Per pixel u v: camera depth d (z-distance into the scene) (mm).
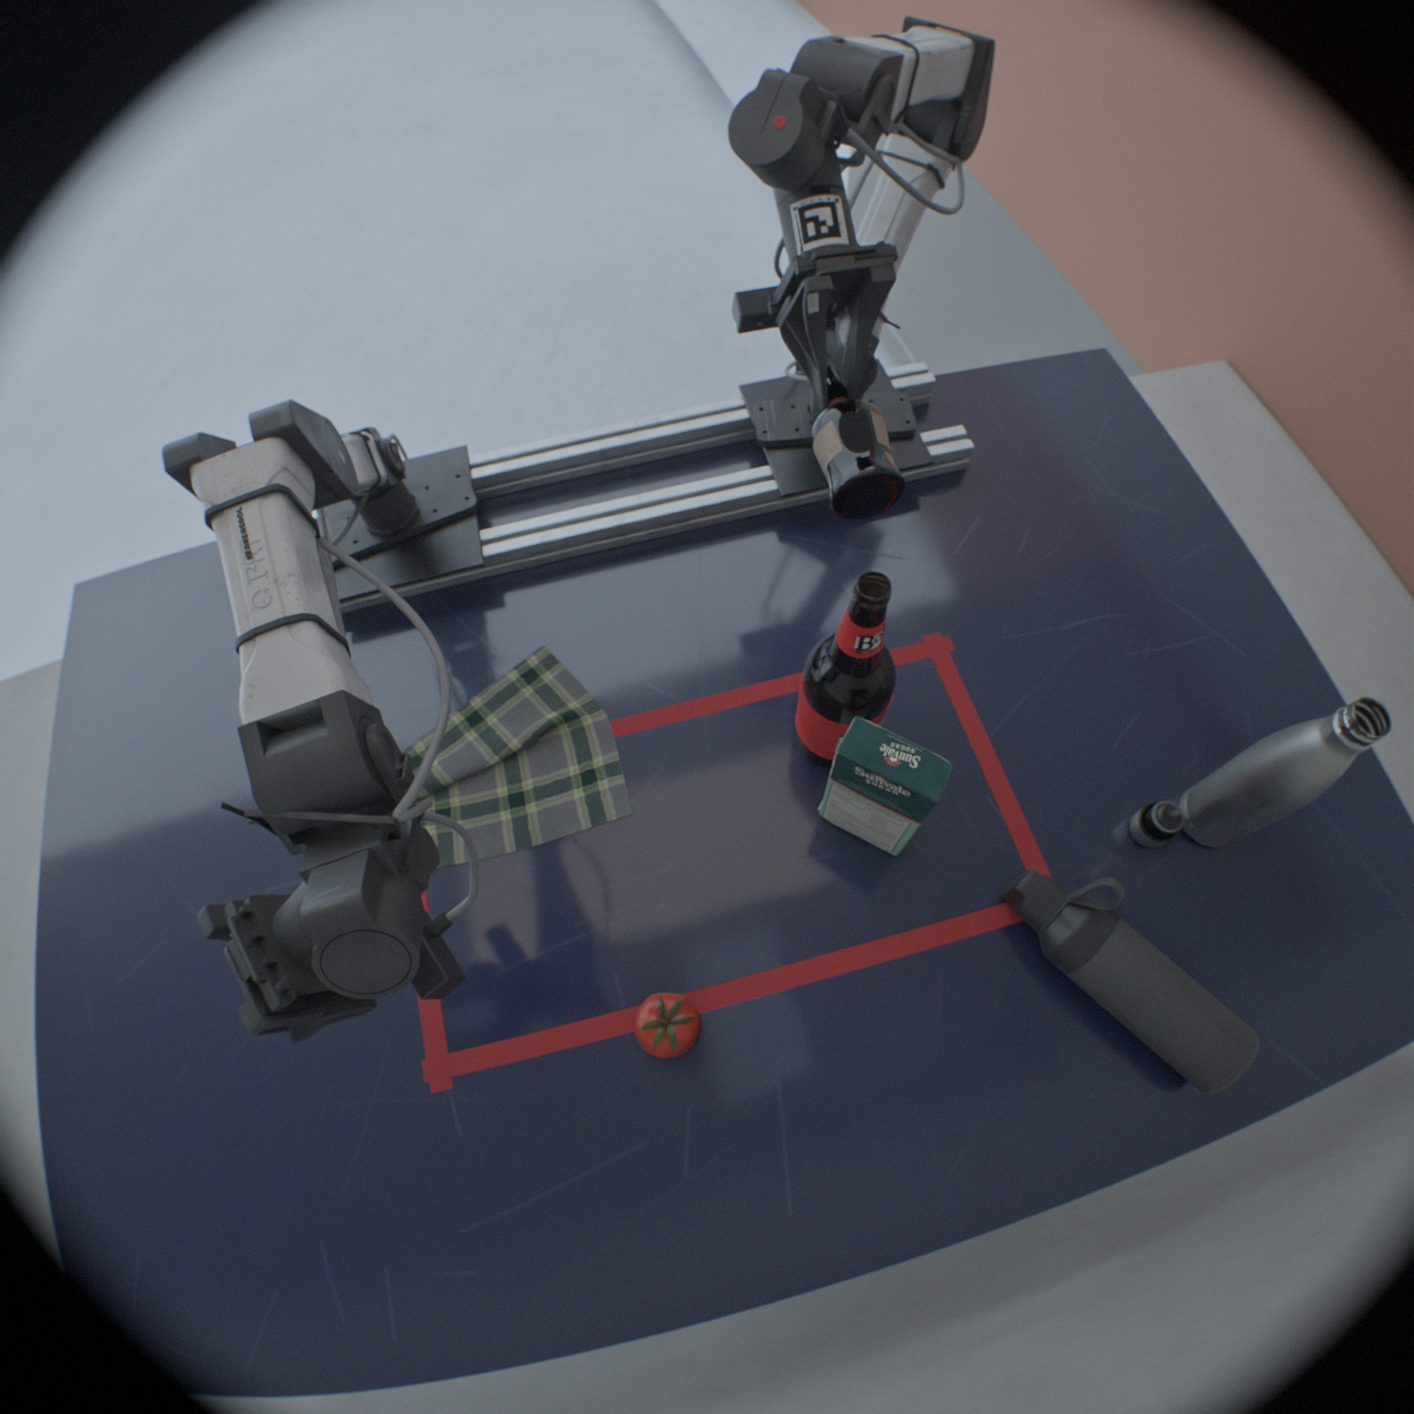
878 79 515
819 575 895
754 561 905
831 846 756
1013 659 843
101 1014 689
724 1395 652
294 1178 631
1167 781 778
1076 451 974
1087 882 736
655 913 731
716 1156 641
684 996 673
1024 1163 631
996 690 827
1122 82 2131
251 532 435
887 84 518
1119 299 2546
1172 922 716
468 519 882
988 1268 769
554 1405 730
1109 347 5209
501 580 900
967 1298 707
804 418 927
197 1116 651
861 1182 629
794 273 554
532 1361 571
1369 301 1652
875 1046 677
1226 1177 750
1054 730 805
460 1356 571
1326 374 1863
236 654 865
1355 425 1828
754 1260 605
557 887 743
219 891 744
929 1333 654
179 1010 693
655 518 889
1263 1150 778
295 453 470
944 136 693
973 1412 483
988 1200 620
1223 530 918
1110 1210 802
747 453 978
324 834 439
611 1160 640
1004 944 713
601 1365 829
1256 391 2117
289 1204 621
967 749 798
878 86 515
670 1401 671
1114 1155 631
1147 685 826
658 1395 694
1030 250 5677
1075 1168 628
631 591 890
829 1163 637
